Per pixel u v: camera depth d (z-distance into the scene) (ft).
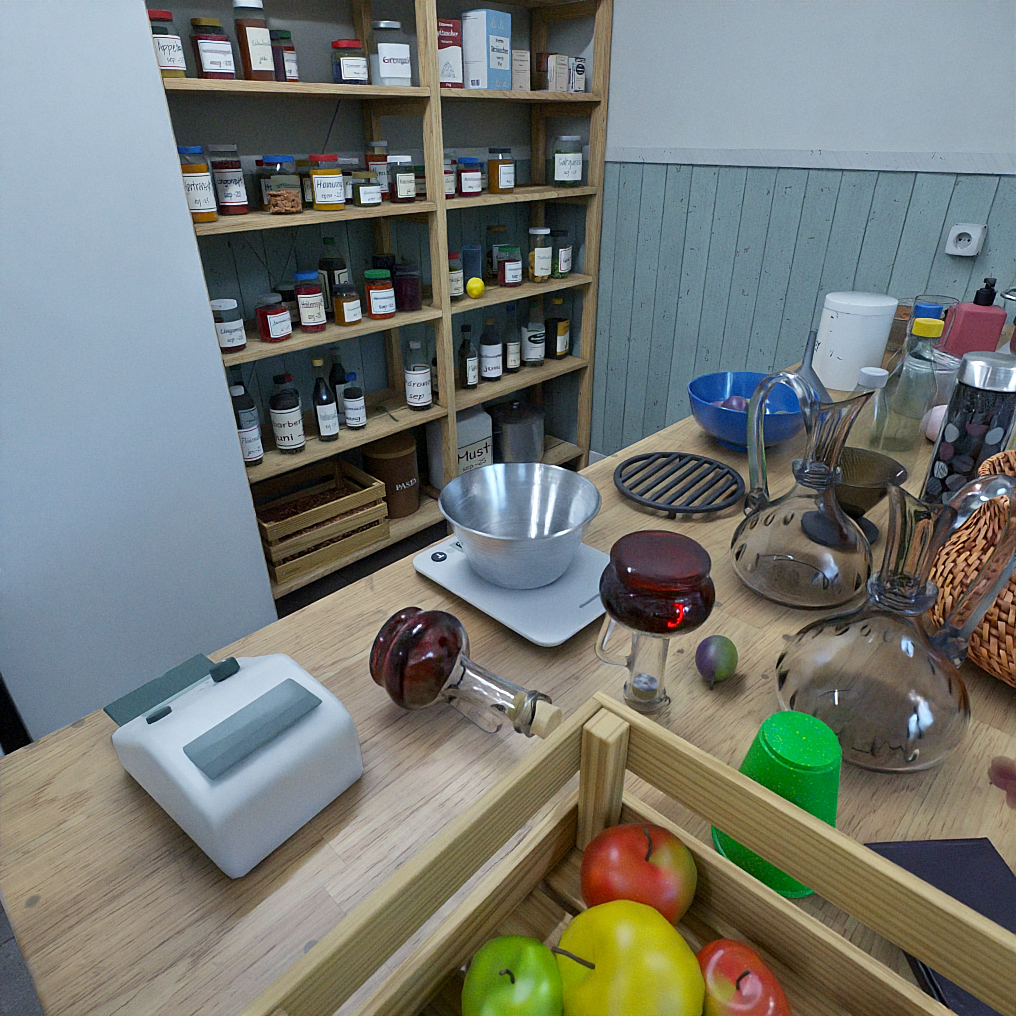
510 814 1.286
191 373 4.795
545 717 1.720
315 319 6.083
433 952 1.239
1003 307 5.785
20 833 1.656
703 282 7.593
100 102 3.917
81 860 1.594
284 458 6.335
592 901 1.329
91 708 5.097
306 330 6.132
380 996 1.175
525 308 9.326
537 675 2.120
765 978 1.184
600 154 7.781
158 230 4.348
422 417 7.205
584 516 2.501
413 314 6.746
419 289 6.786
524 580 2.352
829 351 4.316
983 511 2.078
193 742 1.559
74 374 4.284
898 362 4.585
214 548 5.375
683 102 7.056
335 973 1.028
